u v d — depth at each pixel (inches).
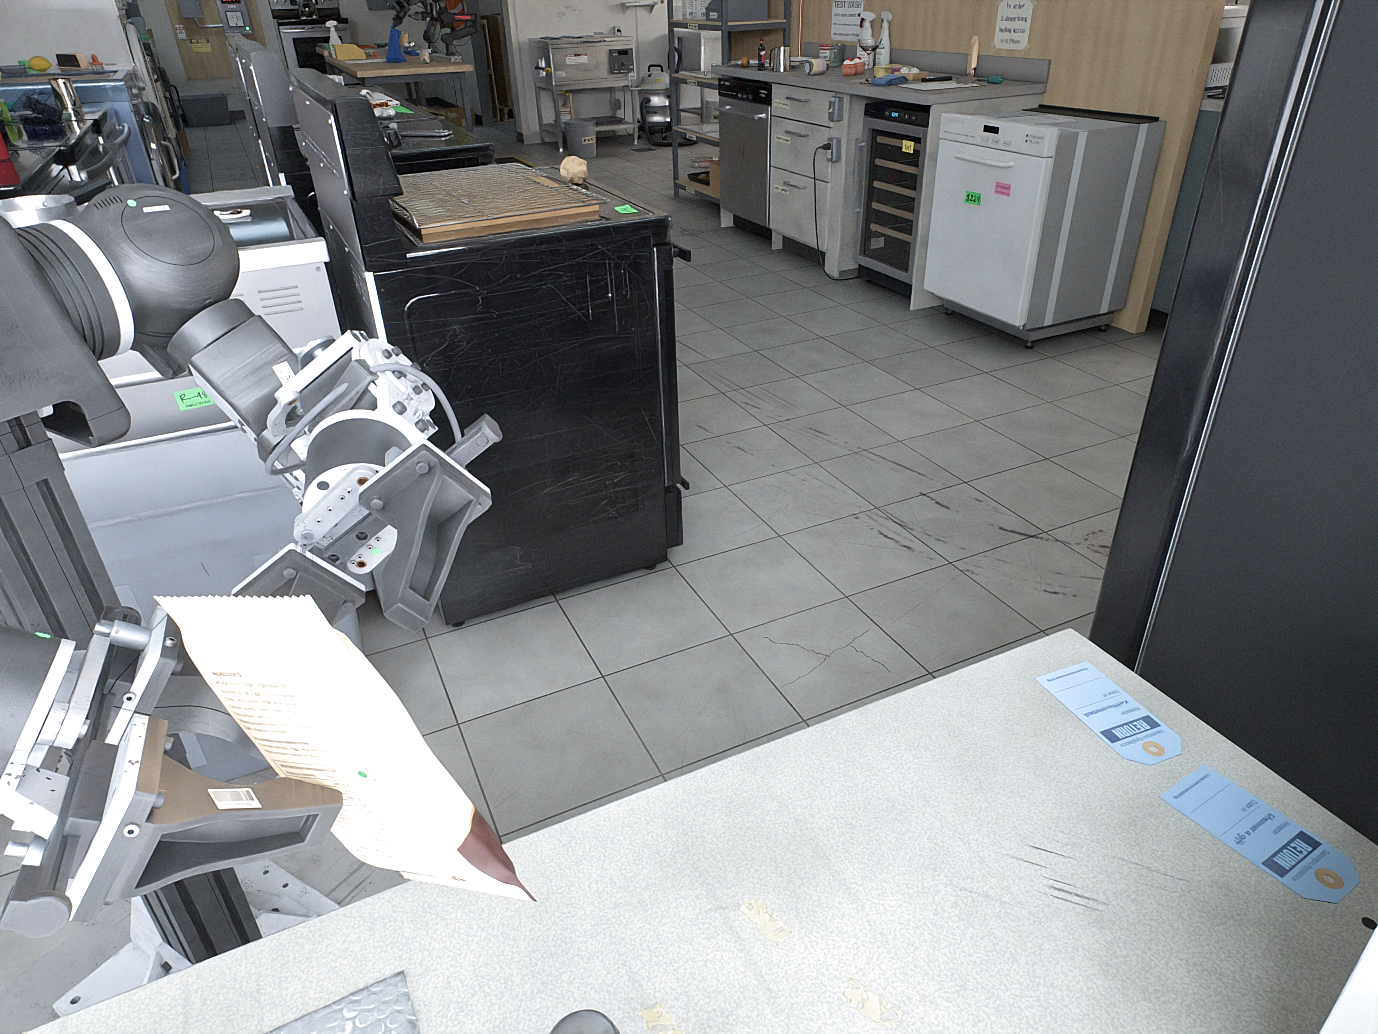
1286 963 23.08
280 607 11.64
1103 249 143.09
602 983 23.02
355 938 24.32
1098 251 142.81
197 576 61.76
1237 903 24.55
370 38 444.63
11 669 11.24
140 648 13.60
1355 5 28.53
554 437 82.05
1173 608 40.12
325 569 17.60
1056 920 24.22
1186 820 26.93
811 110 178.19
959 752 29.45
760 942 23.87
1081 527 100.11
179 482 68.51
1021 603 88.42
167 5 405.80
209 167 320.15
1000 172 137.83
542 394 79.61
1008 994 22.52
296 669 11.93
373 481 16.70
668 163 305.85
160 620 14.07
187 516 59.40
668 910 24.75
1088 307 147.54
